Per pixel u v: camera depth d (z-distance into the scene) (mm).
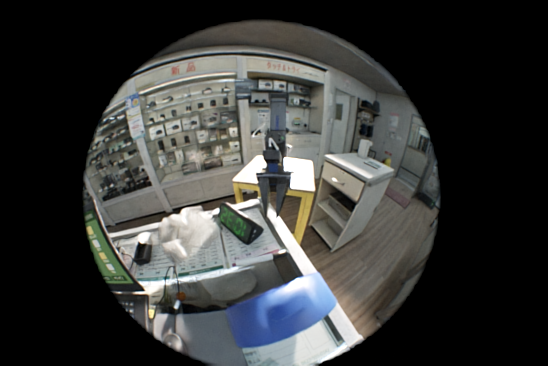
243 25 641
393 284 719
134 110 891
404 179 2619
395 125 2167
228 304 399
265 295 114
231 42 1018
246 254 333
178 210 1868
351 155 1054
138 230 369
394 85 1264
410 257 870
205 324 169
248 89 1297
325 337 142
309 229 1512
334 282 937
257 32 815
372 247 1159
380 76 1239
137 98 829
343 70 1683
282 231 384
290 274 416
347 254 1159
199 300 432
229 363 102
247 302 113
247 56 1022
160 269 270
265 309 102
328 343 129
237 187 662
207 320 177
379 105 2282
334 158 944
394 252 1015
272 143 329
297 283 124
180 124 1366
